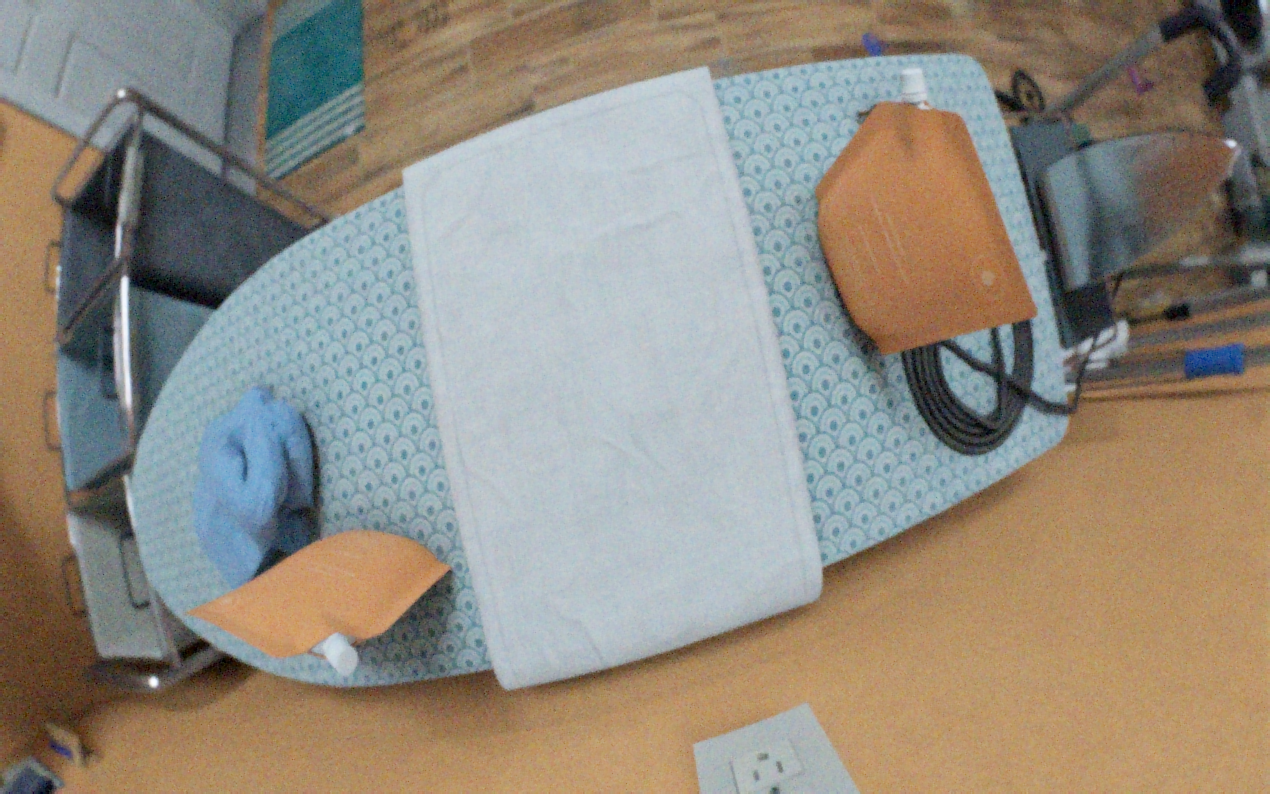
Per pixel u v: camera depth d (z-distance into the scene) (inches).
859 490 15.71
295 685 22.83
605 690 17.65
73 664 15.33
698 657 18.15
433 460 15.73
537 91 52.17
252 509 11.97
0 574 9.54
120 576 21.82
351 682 15.52
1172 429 14.62
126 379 17.91
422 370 15.81
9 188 11.59
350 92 52.00
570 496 15.65
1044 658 9.30
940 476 15.72
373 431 15.75
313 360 15.82
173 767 12.32
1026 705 8.32
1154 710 5.18
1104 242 12.64
